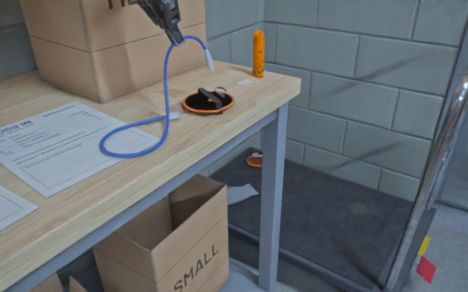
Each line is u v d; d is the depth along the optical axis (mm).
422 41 1524
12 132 722
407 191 1832
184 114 782
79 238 529
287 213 1585
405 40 1559
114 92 849
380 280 1286
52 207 530
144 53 880
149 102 838
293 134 2084
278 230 1188
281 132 999
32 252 475
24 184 578
